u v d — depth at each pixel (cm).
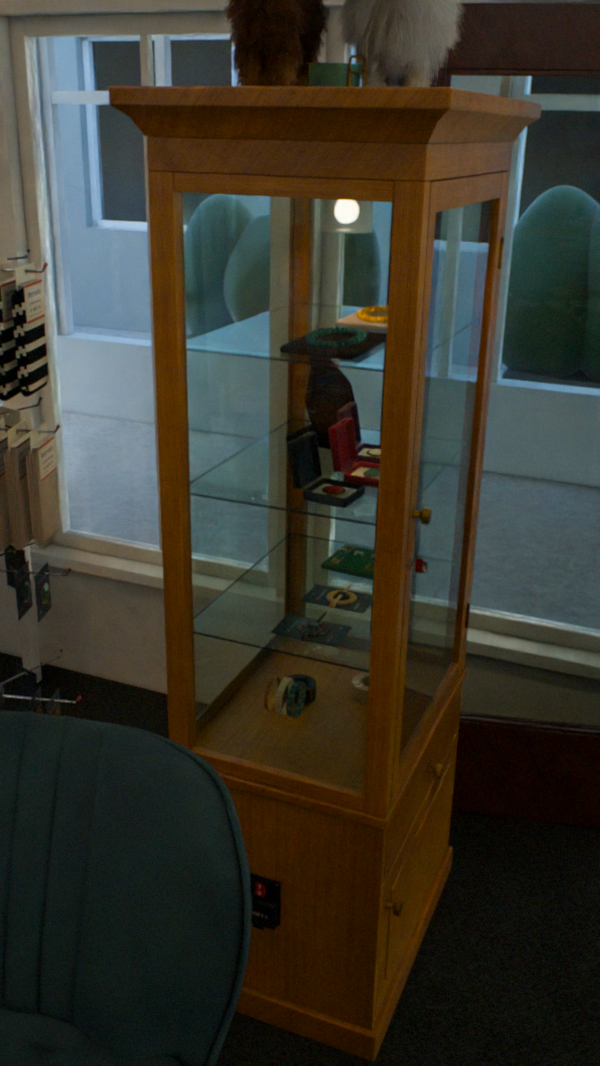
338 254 259.2
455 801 273.3
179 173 152.1
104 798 133.7
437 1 151.5
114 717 316.0
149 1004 129.9
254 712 211.3
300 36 155.9
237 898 124.8
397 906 190.4
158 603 317.9
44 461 181.9
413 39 147.9
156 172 153.3
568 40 200.6
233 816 127.3
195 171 150.8
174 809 129.3
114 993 130.4
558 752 262.1
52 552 325.5
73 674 340.2
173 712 190.5
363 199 142.6
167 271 158.5
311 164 143.5
